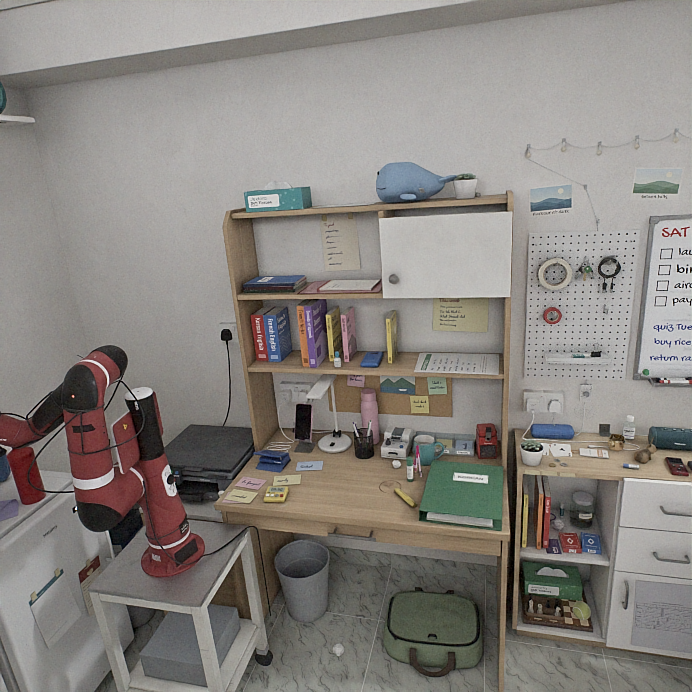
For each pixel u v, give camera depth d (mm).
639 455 1834
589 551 1951
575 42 1673
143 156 2180
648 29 1615
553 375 2019
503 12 1623
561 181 1813
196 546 1766
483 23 1720
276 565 2262
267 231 2131
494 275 1720
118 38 1779
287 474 2051
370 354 2100
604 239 1818
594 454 1900
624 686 1899
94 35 1796
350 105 1908
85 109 2177
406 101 1856
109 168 2238
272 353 2138
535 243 1880
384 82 1854
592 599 2182
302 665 2078
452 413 2203
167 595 1609
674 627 1885
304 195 1916
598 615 2079
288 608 2292
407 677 1996
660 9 1592
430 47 1782
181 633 1878
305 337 2023
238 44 1757
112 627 1731
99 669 2012
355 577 2505
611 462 1856
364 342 2182
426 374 1919
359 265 2072
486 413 2164
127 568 1737
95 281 2447
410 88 1839
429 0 1511
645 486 1744
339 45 1852
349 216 2024
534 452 1842
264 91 1969
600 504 2069
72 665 1880
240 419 2493
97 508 1457
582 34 1662
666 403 1967
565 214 1844
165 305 2391
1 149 2122
